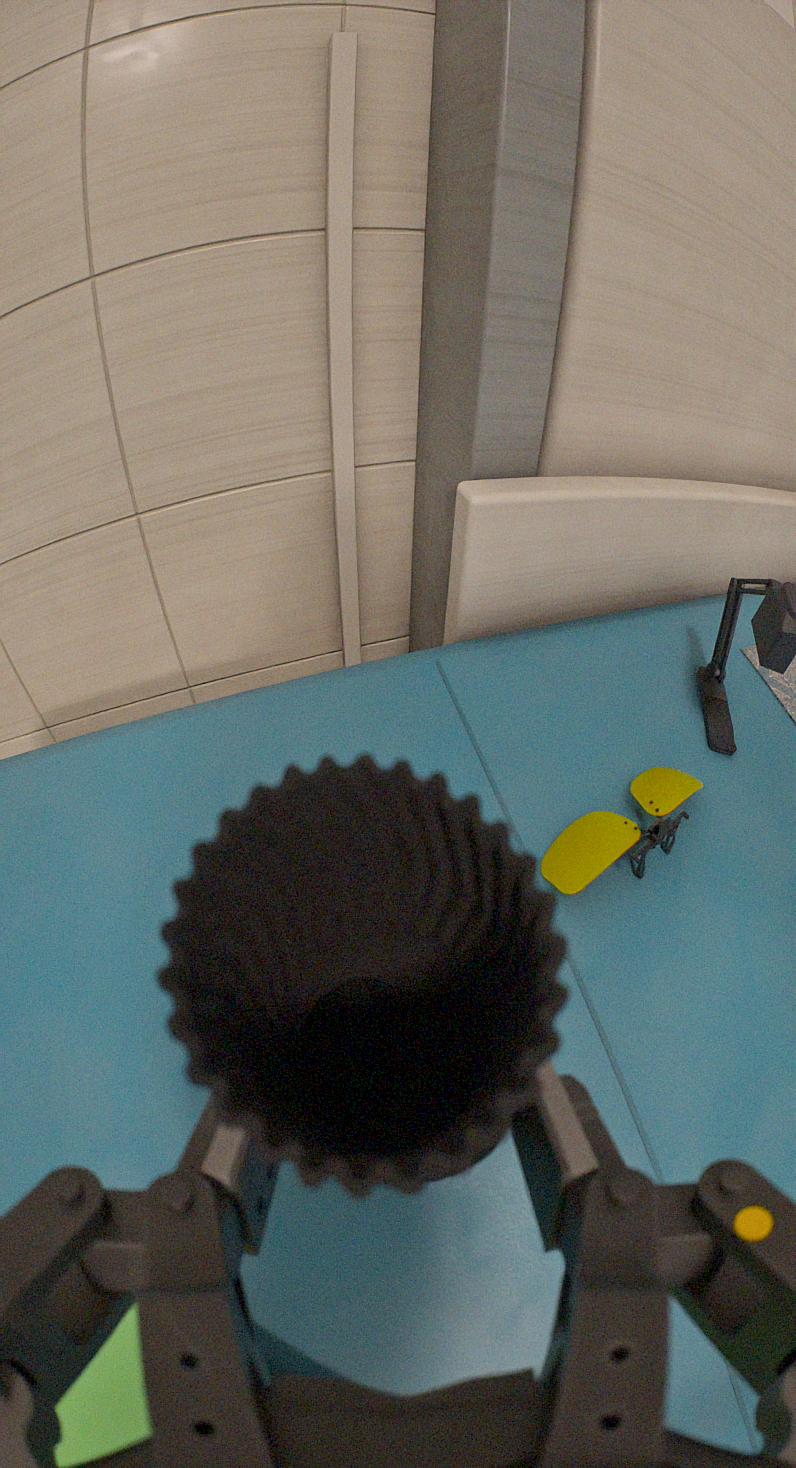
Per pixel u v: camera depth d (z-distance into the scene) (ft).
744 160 0.603
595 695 1.137
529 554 1.181
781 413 1.262
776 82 0.357
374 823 0.252
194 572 1.459
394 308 1.118
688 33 0.322
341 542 1.526
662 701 1.137
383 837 0.260
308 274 0.984
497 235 0.723
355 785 0.230
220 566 1.483
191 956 0.176
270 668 1.839
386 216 0.925
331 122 0.669
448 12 0.443
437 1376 0.329
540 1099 0.257
